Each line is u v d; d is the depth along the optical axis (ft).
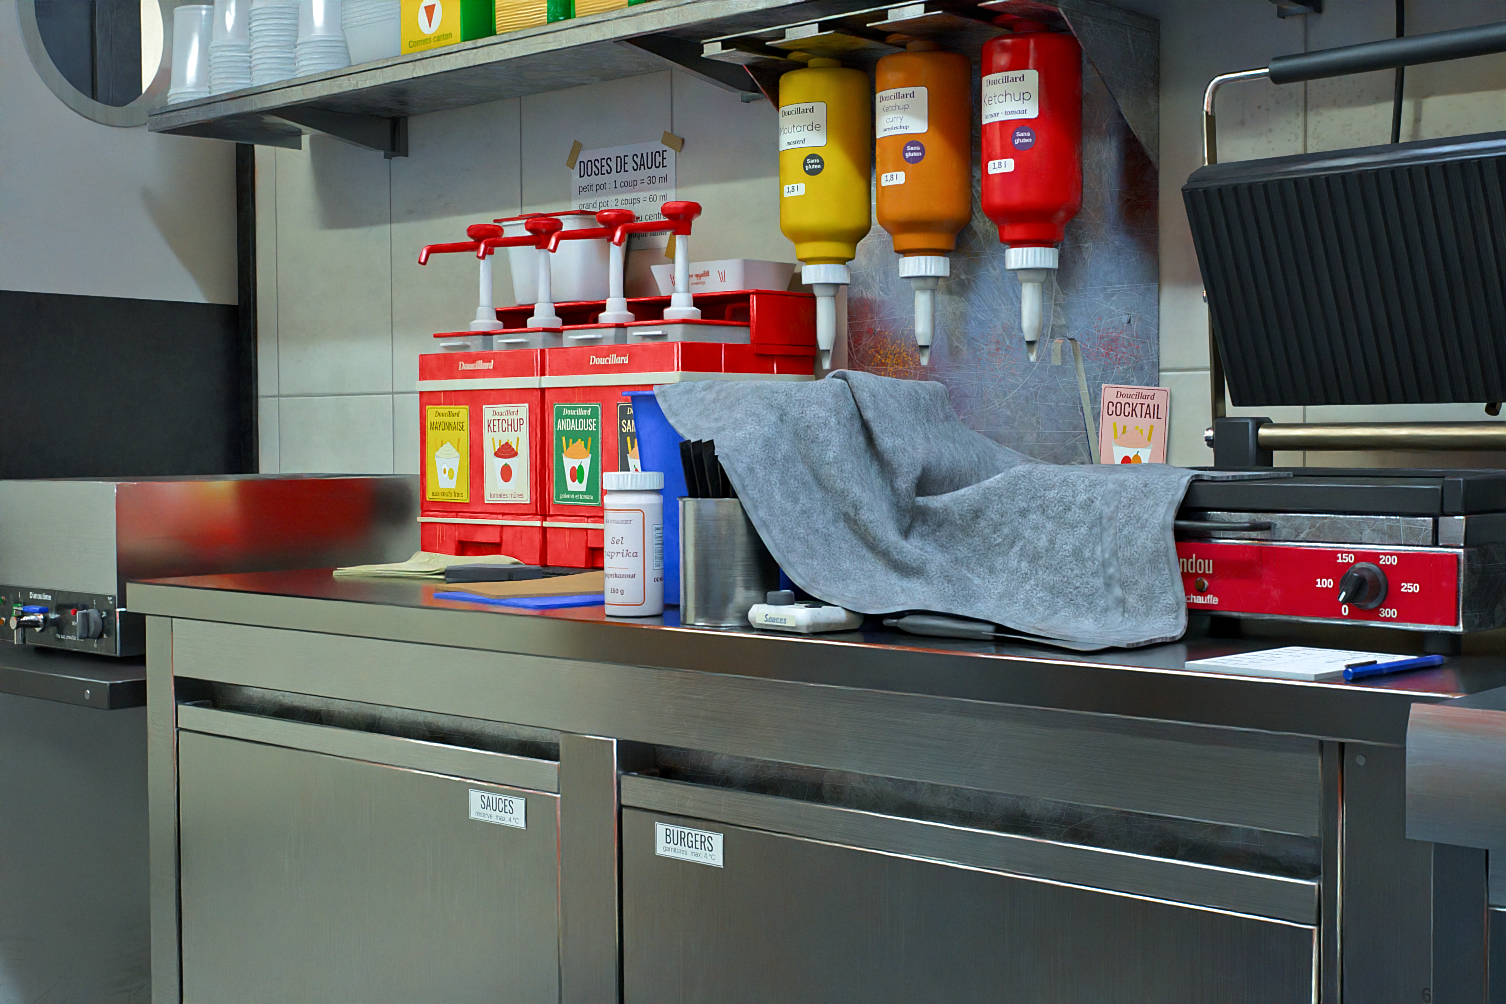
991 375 7.807
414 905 6.824
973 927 5.232
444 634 6.542
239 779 7.519
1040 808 5.271
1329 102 6.847
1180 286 7.256
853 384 6.018
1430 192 5.740
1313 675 4.501
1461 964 3.353
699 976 5.915
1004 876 5.160
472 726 6.838
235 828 7.547
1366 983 4.487
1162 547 5.391
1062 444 7.595
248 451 11.226
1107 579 5.570
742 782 5.994
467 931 6.636
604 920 6.171
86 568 8.735
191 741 7.734
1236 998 4.719
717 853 5.846
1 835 10.064
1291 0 6.780
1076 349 6.888
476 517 8.624
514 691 6.425
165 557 8.742
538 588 7.036
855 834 5.494
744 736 5.750
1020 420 7.722
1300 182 6.012
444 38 8.549
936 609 5.476
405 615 6.678
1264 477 5.877
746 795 5.765
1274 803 4.627
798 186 7.633
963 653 5.132
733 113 8.714
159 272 10.806
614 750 6.123
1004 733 5.135
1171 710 4.721
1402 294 5.952
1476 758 3.225
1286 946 4.628
